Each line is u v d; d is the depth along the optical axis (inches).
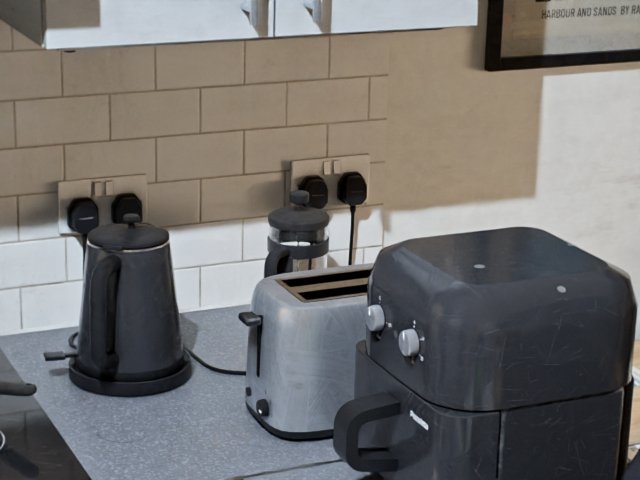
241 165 100.85
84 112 95.47
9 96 93.25
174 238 100.34
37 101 94.05
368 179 104.64
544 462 73.17
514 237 77.87
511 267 73.29
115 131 96.64
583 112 111.23
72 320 99.00
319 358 81.87
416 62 104.49
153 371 88.82
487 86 107.32
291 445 82.77
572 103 110.62
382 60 102.95
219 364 93.43
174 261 100.79
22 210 95.59
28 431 83.11
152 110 97.26
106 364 86.47
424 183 107.41
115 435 83.45
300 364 81.77
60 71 94.12
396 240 107.77
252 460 80.91
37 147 94.86
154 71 96.59
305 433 82.88
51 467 79.04
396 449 75.27
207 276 102.08
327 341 81.78
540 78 108.92
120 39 81.84
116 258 86.69
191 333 98.27
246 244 102.61
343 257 105.94
